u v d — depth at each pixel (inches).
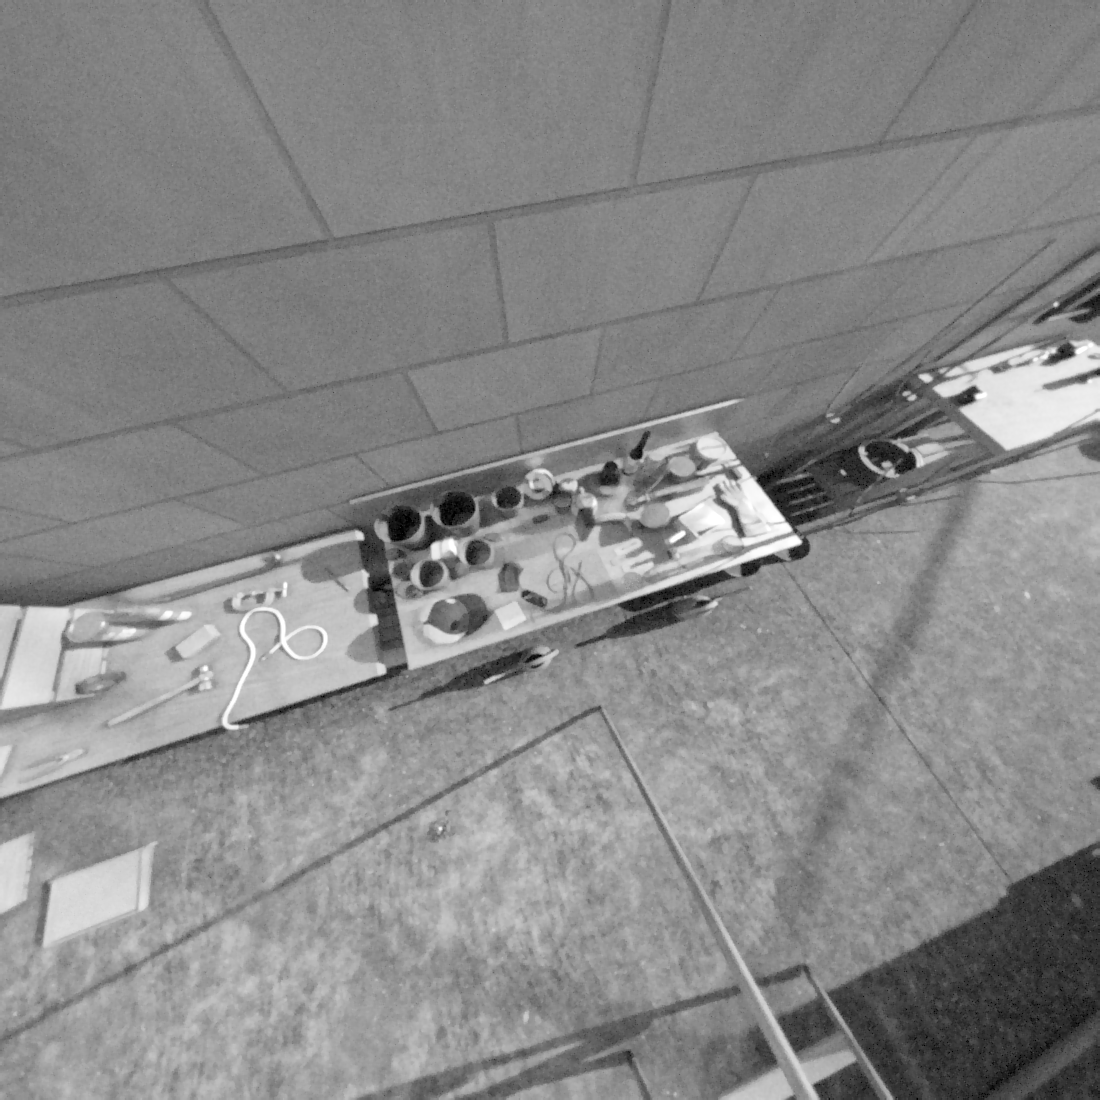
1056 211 28.18
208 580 39.70
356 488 34.92
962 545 74.74
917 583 71.30
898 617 68.43
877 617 68.48
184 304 15.98
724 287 24.96
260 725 61.95
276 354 19.51
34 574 31.91
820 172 19.27
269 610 37.70
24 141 10.75
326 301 17.72
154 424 21.28
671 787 57.19
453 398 27.12
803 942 49.25
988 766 57.79
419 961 48.99
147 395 19.45
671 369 32.34
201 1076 44.81
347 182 13.83
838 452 85.76
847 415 61.34
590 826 55.17
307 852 54.30
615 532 41.55
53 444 20.48
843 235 23.86
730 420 47.64
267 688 34.71
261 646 36.47
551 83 13.01
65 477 22.93
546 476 39.54
